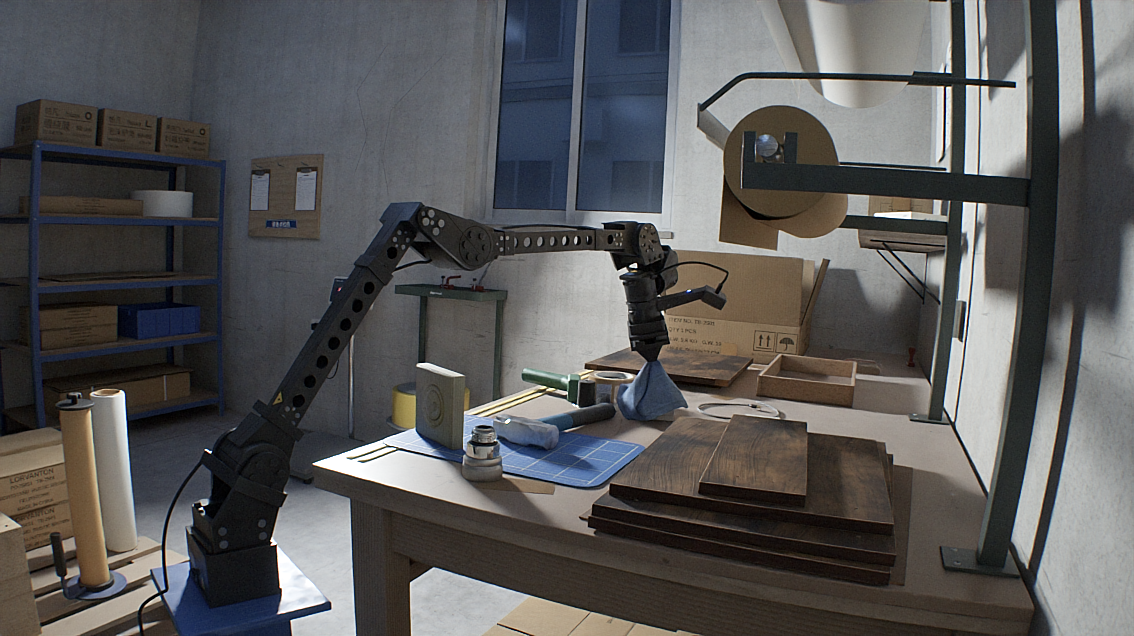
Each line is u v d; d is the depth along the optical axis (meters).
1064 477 0.573
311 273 3.640
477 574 0.861
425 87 3.242
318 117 3.546
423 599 2.043
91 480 1.553
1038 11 0.580
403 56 3.285
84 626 1.398
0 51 2.815
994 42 1.065
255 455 0.719
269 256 3.773
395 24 3.293
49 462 1.789
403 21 3.272
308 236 3.605
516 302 3.124
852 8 0.759
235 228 3.887
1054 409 0.640
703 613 0.737
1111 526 0.434
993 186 0.631
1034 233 0.608
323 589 2.037
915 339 2.429
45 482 1.755
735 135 0.823
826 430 1.253
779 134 0.801
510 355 3.158
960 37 1.240
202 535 0.709
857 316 2.517
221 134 3.898
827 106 2.493
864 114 2.437
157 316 3.505
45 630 1.340
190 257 4.097
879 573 0.623
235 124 3.838
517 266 3.107
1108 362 0.494
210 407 4.071
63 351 2.929
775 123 0.801
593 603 0.794
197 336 3.702
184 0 3.826
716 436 1.011
